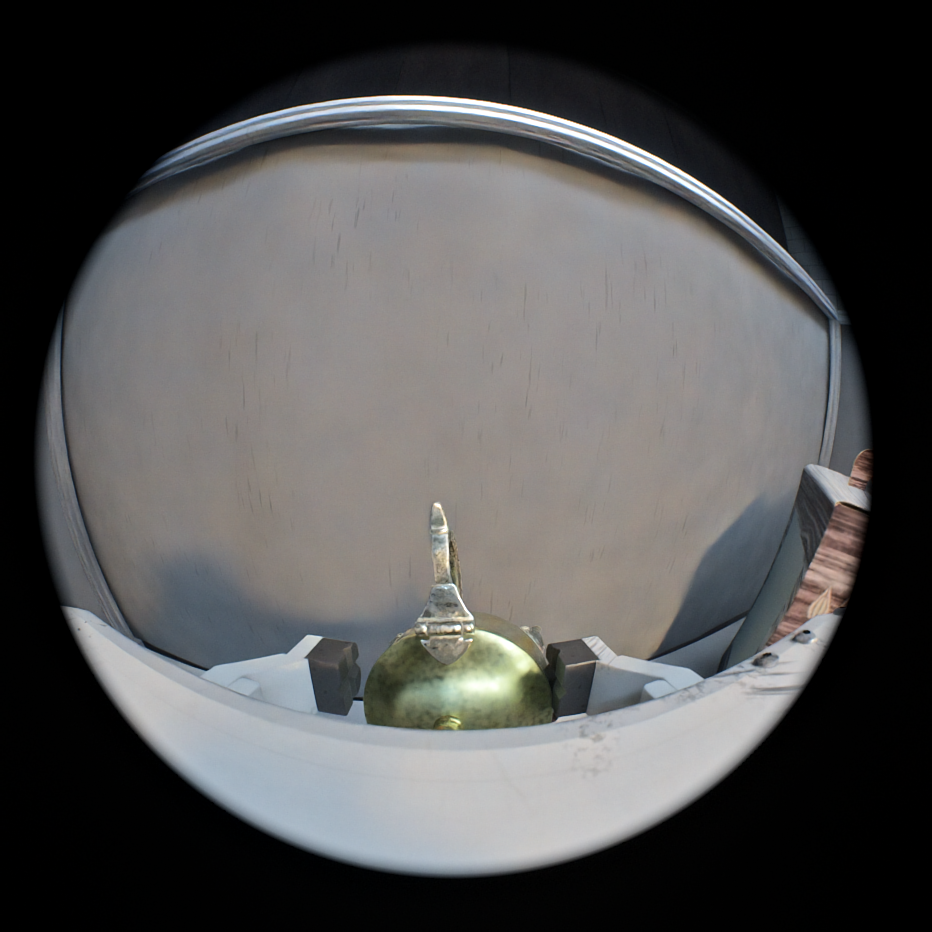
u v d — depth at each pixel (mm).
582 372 230
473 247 197
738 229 186
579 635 312
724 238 201
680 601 317
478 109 140
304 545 239
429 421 231
